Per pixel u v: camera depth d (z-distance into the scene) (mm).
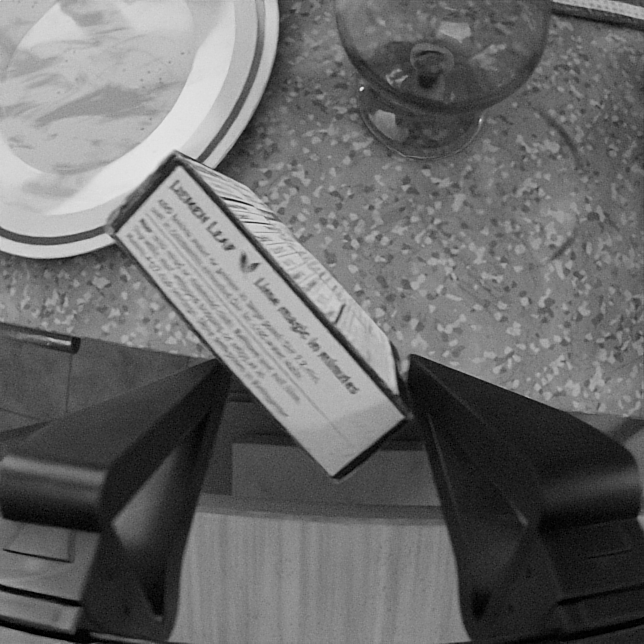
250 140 283
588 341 265
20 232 272
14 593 59
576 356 266
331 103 281
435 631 292
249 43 266
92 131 284
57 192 279
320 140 280
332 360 119
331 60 282
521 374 268
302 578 299
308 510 329
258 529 302
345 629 296
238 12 269
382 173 277
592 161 268
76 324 287
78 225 270
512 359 268
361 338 134
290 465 930
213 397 129
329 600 297
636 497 69
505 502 108
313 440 122
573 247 268
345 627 296
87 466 72
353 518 311
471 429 98
